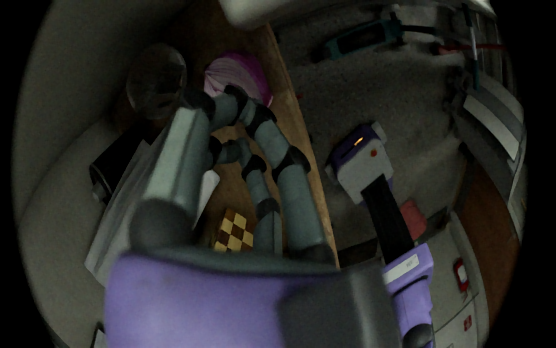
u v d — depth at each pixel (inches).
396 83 31.71
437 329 25.30
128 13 3.12
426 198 48.32
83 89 3.74
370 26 24.58
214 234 12.48
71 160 5.38
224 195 11.95
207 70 6.18
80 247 4.97
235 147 5.11
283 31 30.68
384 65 30.35
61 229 3.67
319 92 36.74
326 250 2.40
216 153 4.39
